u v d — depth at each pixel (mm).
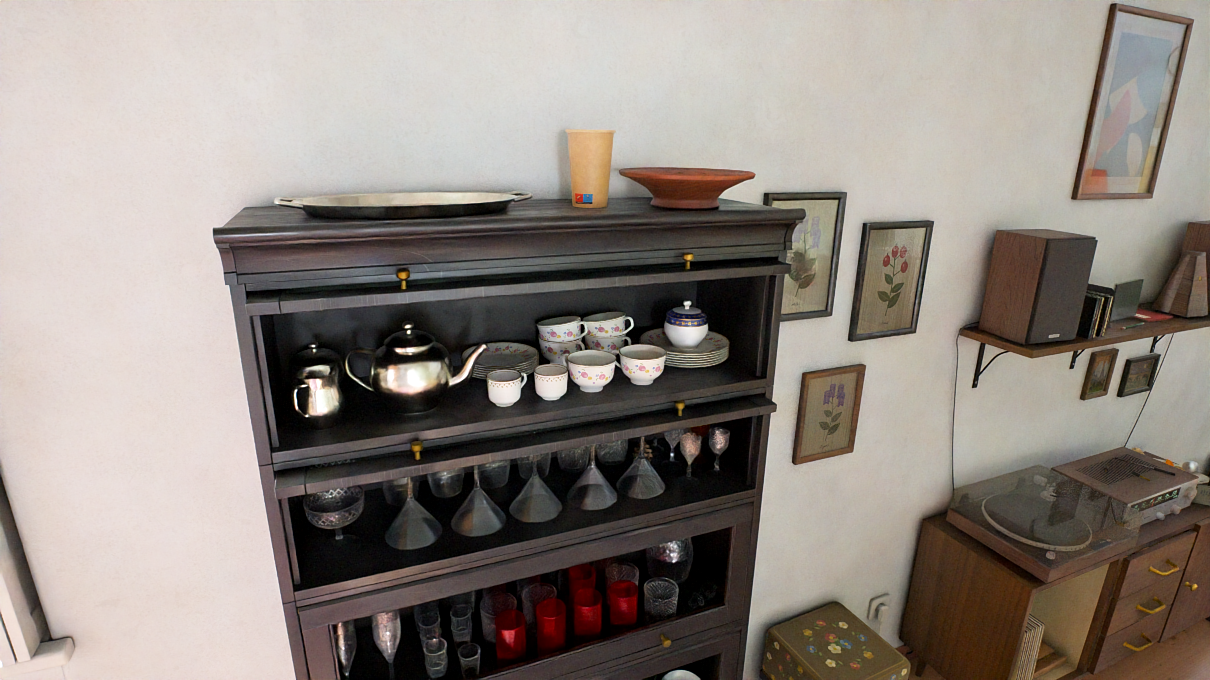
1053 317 1731
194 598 1245
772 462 1756
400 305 1231
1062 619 2092
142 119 1003
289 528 995
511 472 1388
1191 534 2033
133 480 1144
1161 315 2067
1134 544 1897
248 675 1334
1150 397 2483
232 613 1284
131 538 1169
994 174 1786
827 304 1658
